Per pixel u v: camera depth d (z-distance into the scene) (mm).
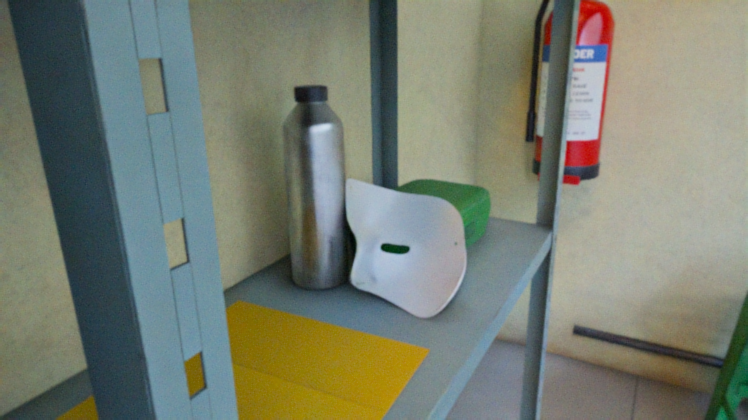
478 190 773
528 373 936
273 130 690
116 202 149
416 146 1091
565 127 773
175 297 172
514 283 647
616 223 1320
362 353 507
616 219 1317
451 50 1185
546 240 782
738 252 1206
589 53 1098
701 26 1122
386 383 463
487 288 636
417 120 1078
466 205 723
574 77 1117
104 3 138
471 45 1293
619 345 1403
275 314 582
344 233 640
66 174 158
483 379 1396
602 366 1441
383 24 886
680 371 1344
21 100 419
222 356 196
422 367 487
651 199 1265
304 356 504
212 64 585
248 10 621
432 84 1119
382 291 609
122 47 144
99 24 137
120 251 155
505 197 1444
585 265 1388
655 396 1319
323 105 595
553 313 1470
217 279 188
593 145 1167
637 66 1201
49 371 469
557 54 766
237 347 521
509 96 1362
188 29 162
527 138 1253
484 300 607
